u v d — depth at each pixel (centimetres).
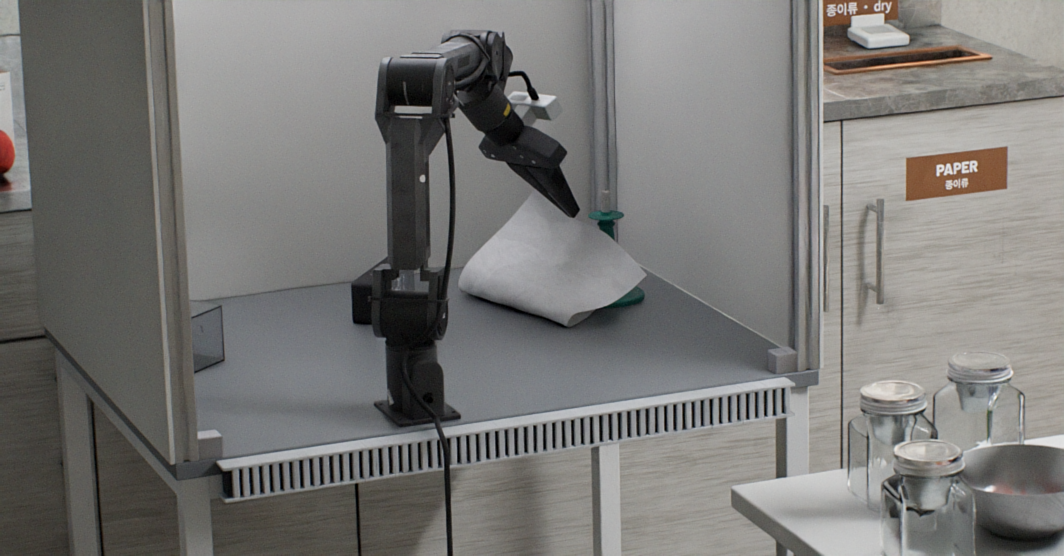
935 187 485.8
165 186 358.6
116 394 389.0
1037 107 488.9
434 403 380.0
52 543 448.6
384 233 444.0
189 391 365.7
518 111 417.6
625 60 443.9
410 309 379.1
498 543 474.0
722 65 413.3
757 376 394.8
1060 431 505.2
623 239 452.9
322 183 438.6
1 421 441.5
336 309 430.0
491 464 470.4
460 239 448.7
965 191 487.9
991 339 496.3
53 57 399.2
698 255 428.4
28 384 441.6
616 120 449.8
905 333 490.4
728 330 415.0
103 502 449.9
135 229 368.7
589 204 455.0
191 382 365.5
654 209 440.8
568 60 448.3
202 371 403.2
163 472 377.6
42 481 445.8
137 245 368.7
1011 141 488.8
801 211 390.7
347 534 464.8
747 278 414.3
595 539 466.3
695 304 427.6
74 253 401.7
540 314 420.8
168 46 354.7
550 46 446.7
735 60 409.3
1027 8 538.4
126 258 374.8
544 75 447.4
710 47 416.2
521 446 380.4
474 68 401.4
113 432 447.9
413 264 378.6
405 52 438.6
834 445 490.7
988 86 483.6
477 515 471.6
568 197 422.4
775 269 405.8
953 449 321.8
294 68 433.0
